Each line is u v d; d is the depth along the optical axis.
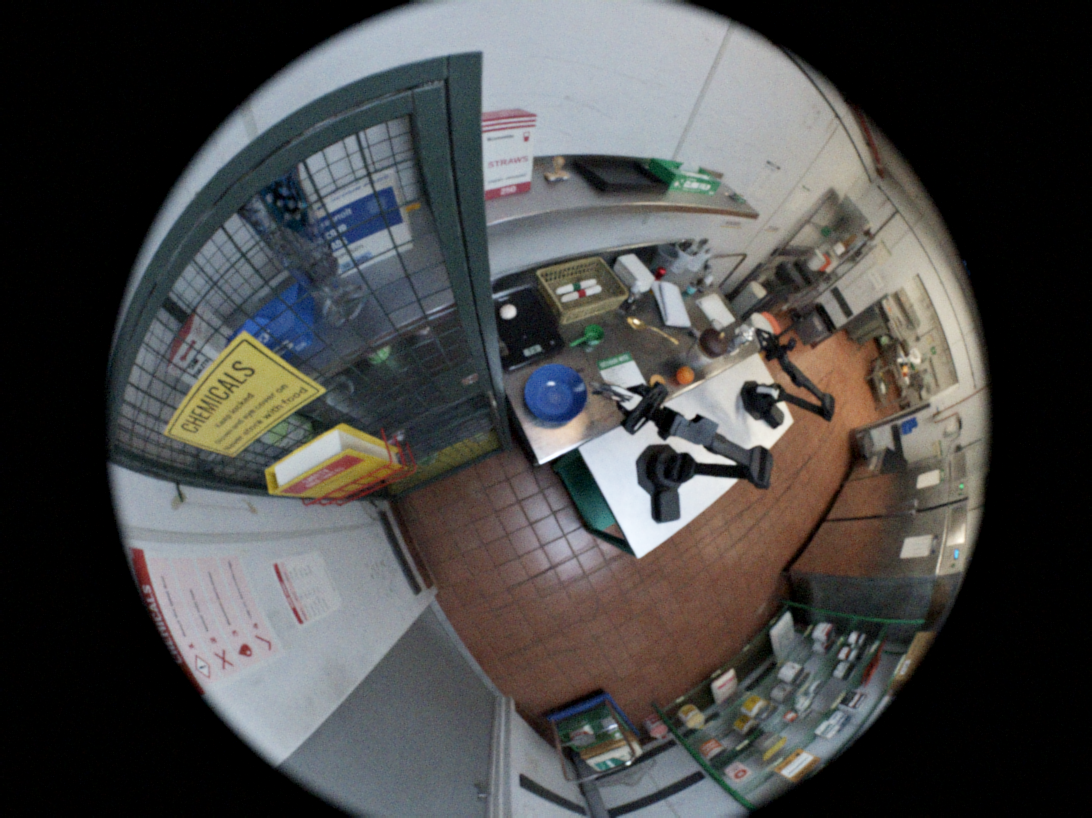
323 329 0.384
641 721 1.267
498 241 0.820
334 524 0.872
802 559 1.545
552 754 0.958
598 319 1.051
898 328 2.475
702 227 1.118
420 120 0.107
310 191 0.309
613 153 0.586
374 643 0.668
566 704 1.313
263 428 0.313
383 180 0.298
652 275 1.162
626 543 1.016
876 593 0.612
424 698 0.744
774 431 1.094
